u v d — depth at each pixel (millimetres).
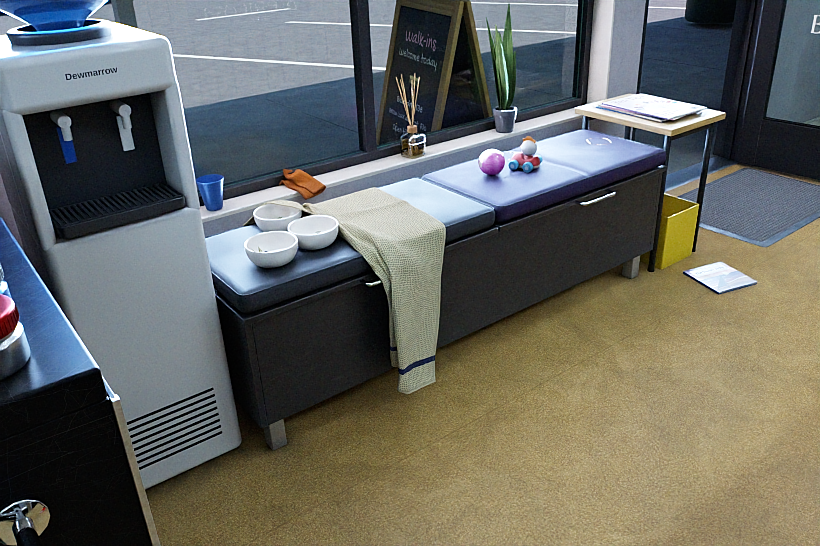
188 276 1496
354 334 1742
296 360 1660
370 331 1771
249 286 1535
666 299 2337
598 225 2202
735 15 3330
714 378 1943
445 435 1775
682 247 2561
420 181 2083
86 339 1408
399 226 1774
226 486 1643
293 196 2029
